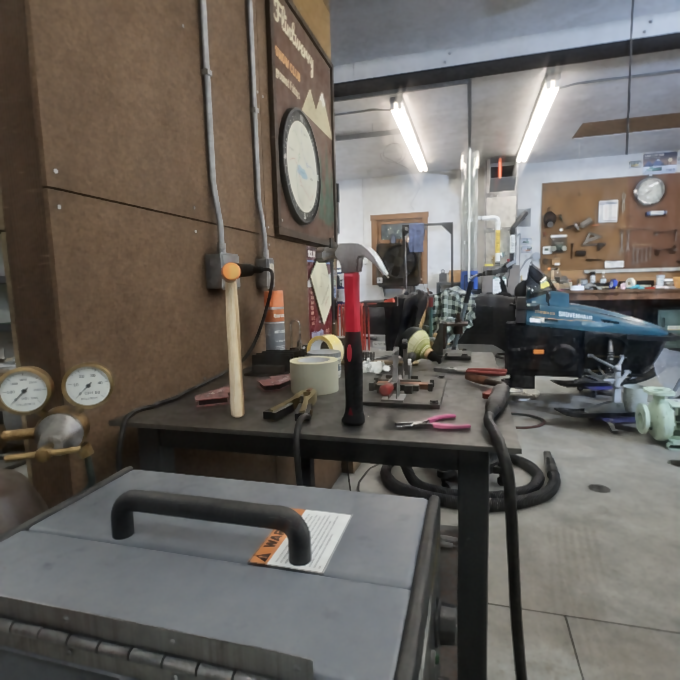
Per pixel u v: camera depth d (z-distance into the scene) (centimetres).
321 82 229.0
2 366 130.0
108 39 96.1
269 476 175.1
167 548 46.8
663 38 291.6
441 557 153.1
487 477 76.1
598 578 172.1
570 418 369.3
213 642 32.7
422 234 577.7
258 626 35.6
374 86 351.4
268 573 42.1
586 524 210.0
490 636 145.5
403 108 422.3
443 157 610.6
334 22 289.2
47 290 85.3
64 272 86.1
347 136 508.1
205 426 86.2
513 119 472.8
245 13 153.8
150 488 60.7
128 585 40.9
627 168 622.6
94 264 93.0
